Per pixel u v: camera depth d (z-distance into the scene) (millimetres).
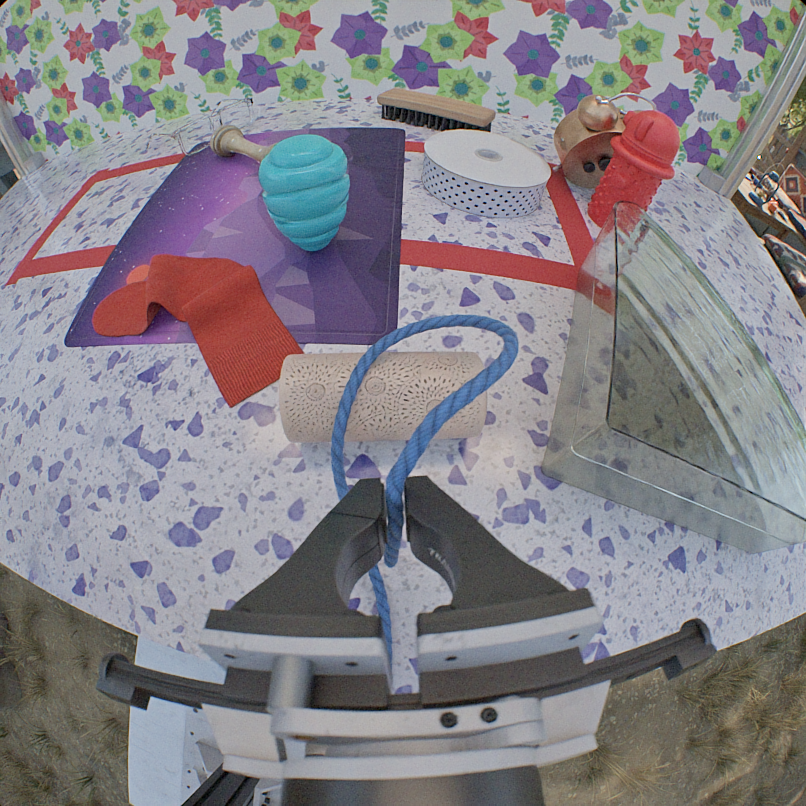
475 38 374
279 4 318
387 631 174
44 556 172
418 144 405
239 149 349
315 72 440
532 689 65
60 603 756
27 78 274
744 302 329
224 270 284
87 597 166
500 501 216
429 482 132
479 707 54
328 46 397
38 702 562
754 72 253
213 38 354
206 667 407
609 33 313
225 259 291
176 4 275
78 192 377
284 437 226
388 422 192
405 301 279
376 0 324
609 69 371
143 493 203
